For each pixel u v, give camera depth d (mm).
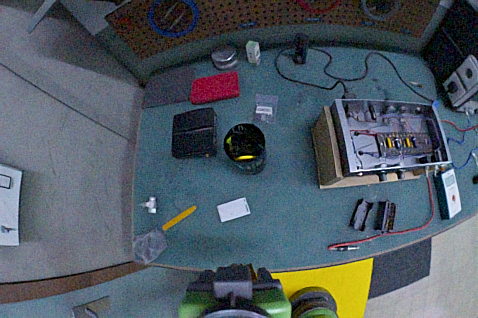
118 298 434
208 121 488
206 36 516
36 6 142
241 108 528
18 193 180
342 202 411
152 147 561
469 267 611
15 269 145
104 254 445
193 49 588
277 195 450
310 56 530
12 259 146
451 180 299
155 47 527
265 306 117
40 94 259
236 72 536
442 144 248
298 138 473
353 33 479
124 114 620
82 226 388
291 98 505
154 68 652
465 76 222
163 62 629
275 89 522
